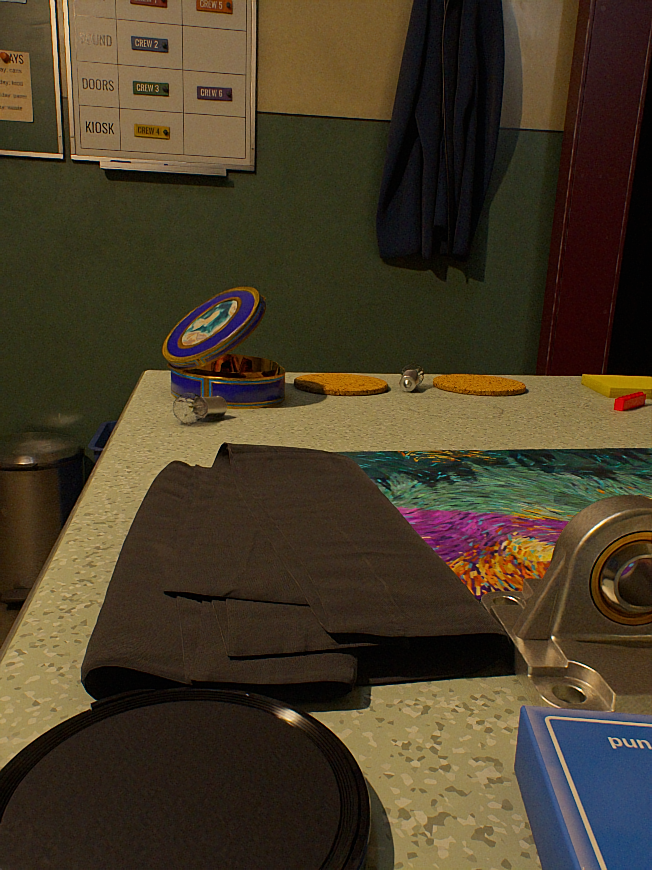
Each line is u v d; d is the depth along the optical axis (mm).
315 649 224
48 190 1834
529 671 224
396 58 1879
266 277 1963
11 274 1869
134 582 256
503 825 174
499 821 175
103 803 164
